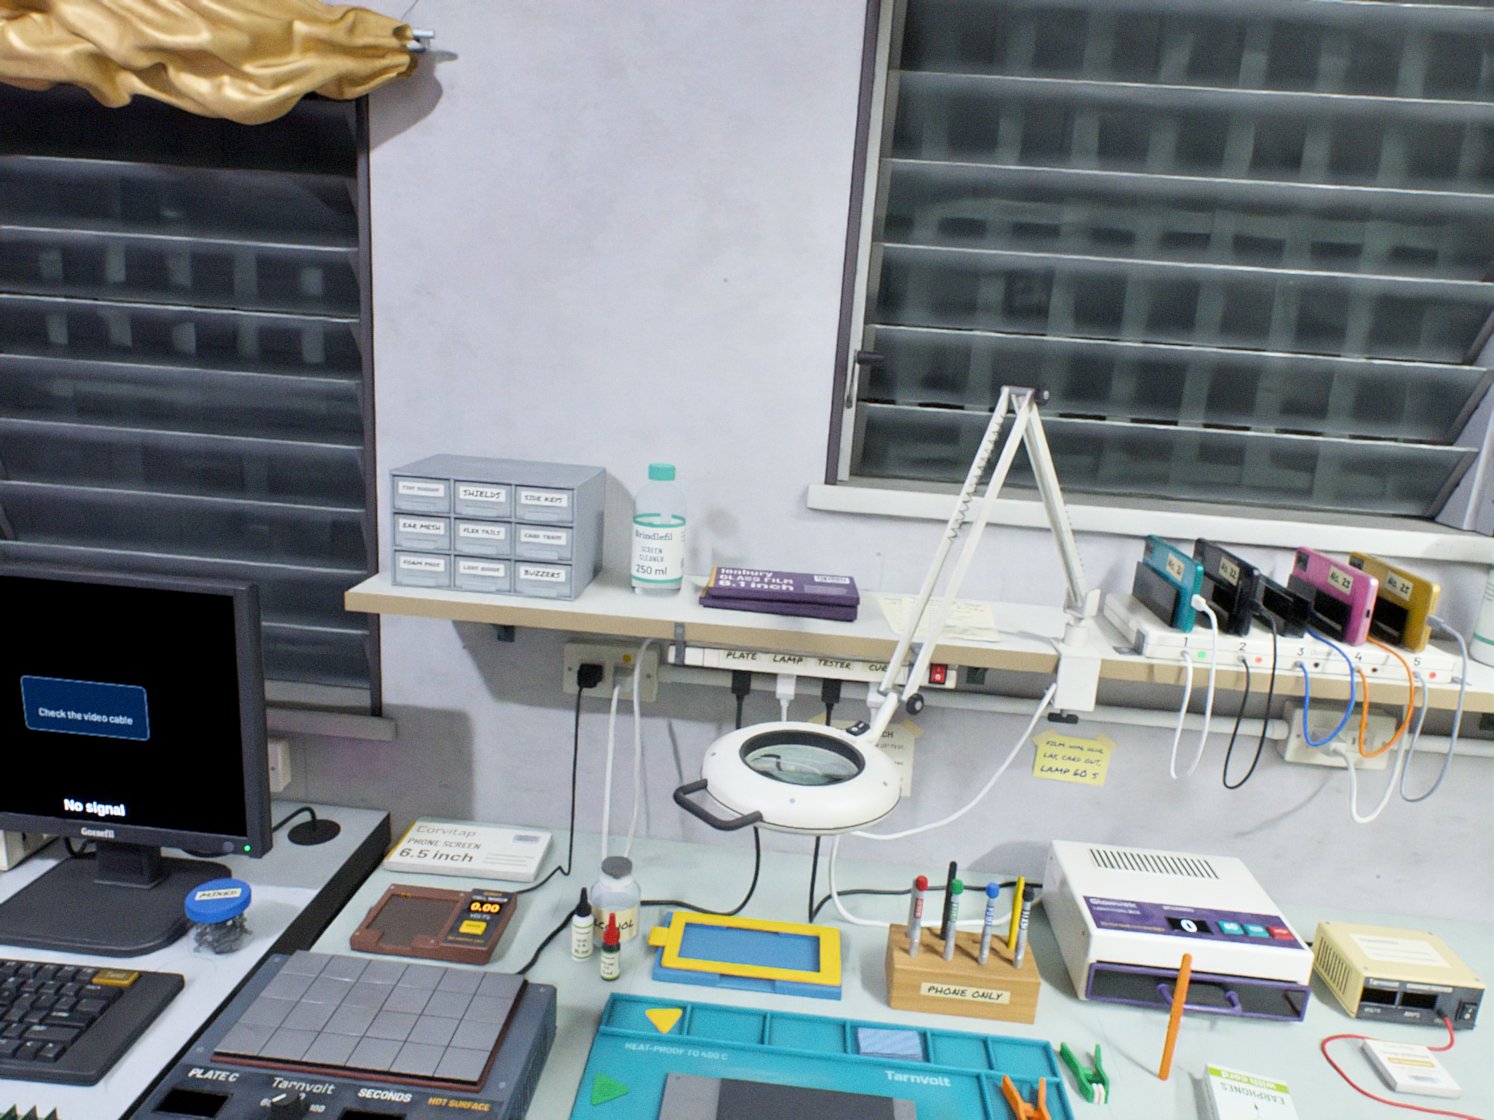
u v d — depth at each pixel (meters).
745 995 1.016
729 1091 0.870
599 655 1.226
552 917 1.123
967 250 1.141
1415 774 1.210
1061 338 1.158
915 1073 0.922
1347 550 1.139
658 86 1.091
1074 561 0.974
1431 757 1.204
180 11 0.991
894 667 0.839
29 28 1.021
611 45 1.085
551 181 1.124
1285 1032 1.017
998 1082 0.918
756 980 1.033
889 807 0.728
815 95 1.081
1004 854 1.278
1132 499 1.234
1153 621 1.046
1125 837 1.259
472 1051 0.812
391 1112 0.757
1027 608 1.173
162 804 1.039
